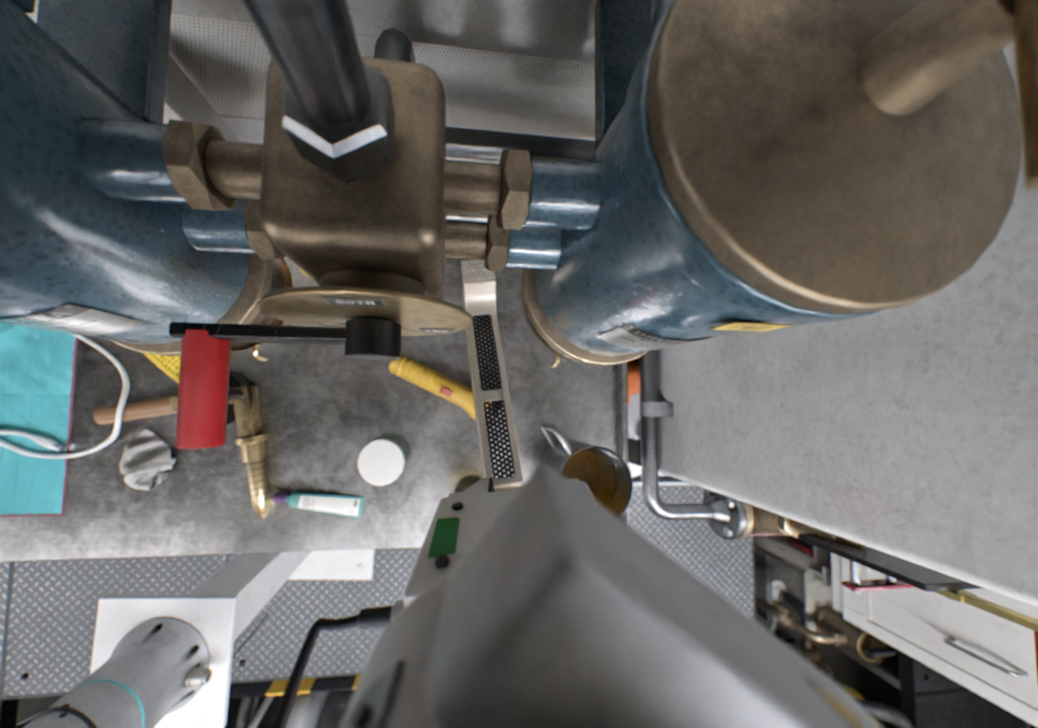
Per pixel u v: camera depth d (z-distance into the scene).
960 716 1.692
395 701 0.069
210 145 0.168
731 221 0.125
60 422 0.573
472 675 0.055
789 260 0.126
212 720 0.643
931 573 0.429
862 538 0.333
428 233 0.162
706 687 0.053
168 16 0.253
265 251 0.236
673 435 0.612
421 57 0.354
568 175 0.182
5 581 1.281
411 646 0.082
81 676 1.292
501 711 0.055
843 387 0.351
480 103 0.409
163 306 0.238
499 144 0.378
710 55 0.125
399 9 0.300
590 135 0.457
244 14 0.305
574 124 0.439
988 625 0.975
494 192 0.184
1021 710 0.914
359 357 0.212
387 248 0.164
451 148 0.377
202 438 0.193
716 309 0.169
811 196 0.123
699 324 0.191
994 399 0.254
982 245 0.136
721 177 0.124
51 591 1.296
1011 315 0.247
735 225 0.125
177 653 0.608
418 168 0.161
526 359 0.667
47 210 0.154
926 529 0.289
